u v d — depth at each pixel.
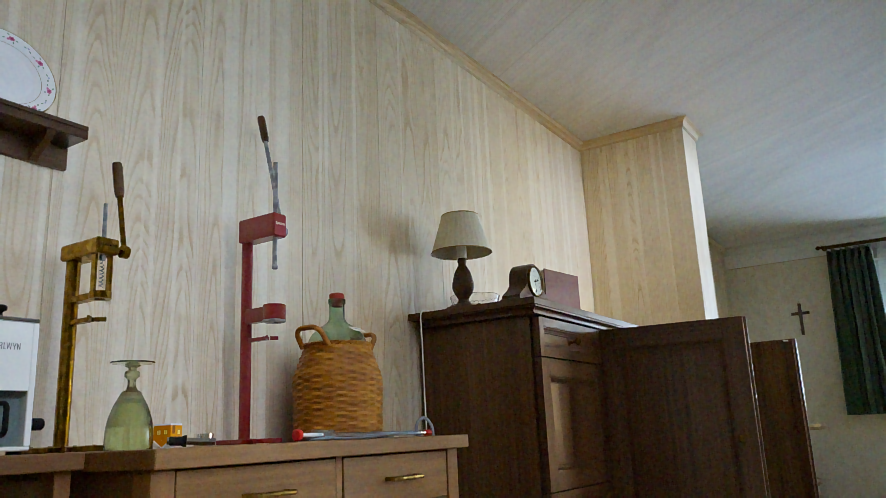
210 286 2.029
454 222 2.803
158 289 1.889
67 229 1.710
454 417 2.664
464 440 2.042
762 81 3.857
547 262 3.919
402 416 2.654
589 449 2.774
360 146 2.705
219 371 2.008
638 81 3.796
